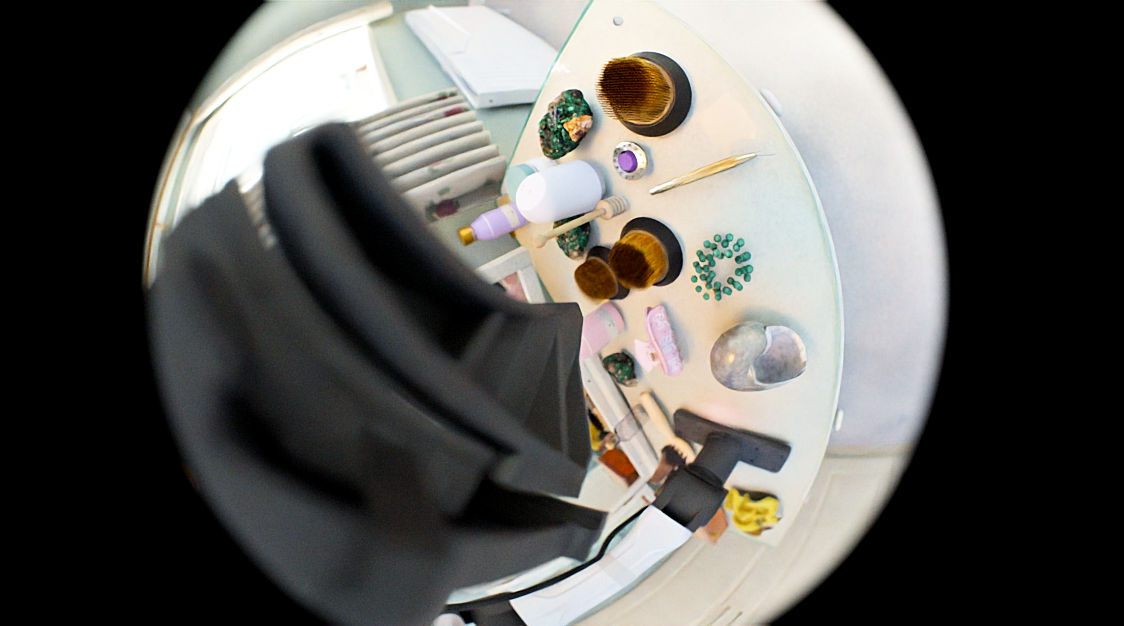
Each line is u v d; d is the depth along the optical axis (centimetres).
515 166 24.5
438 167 33.1
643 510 17.8
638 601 28.4
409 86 46.1
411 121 32.2
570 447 6.7
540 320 7.6
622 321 30.9
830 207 29.8
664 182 16.2
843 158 18.1
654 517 14.5
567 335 9.6
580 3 46.6
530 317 5.2
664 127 13.0
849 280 29.7
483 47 49.5
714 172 12.1
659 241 18.8
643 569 9.2
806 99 18.8
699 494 14.5
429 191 32.5
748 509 17.1
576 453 6.5
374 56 38.6
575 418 7.6
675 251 18.6
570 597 7.7
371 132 29.7
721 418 21.7
